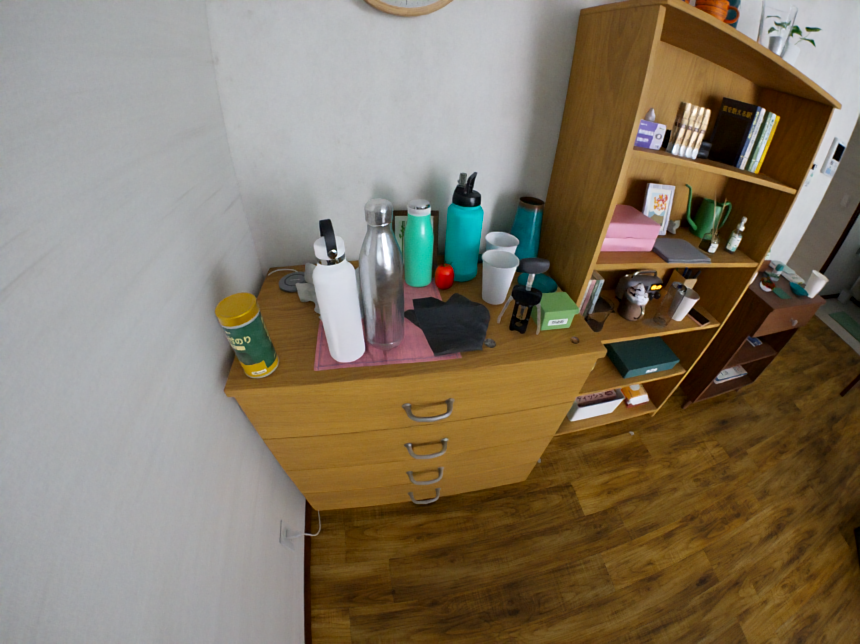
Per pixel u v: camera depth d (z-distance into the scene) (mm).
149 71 347
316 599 861
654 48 430
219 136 617
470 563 983
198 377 523
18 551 136
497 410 773
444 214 905
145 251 391
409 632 805
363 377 609
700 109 557
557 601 872
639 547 989
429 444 827
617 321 1035
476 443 871
